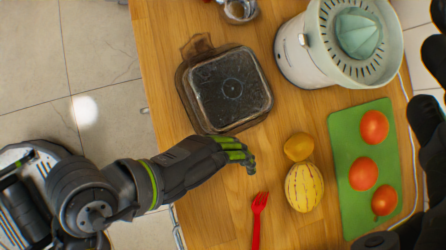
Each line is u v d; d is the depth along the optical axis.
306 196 0.501
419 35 0.590
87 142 1.261
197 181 0.338
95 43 1.271
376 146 0.614
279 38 0.528
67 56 1.238
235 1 0.535
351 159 0.596
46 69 1.212
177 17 0.519
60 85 1.230
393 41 0.434
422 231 0.069
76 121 1.249
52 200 0.246
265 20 0.560
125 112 1.305
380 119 0.580
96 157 1.270
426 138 0.086
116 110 1.295
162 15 0.512
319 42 0.381
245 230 0.546
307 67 0.470
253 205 0.541
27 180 0.931
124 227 1.294
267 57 0.560
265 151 0.557
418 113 0.090
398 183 0.634
